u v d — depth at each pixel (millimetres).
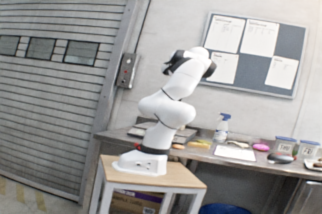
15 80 2577
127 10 2285
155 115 1341
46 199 2388
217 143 2076
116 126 2417
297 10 2068
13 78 2593
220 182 2238
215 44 2200
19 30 2566
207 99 2248
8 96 2601
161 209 1631
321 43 2038
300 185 1585
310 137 2077
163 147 1351
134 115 2380
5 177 2650
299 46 2058
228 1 2188
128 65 2305
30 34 2534
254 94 2169
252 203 2181
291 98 2086
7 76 2604
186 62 1406
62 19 2453
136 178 1252
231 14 2166
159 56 2323
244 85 2161
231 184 2218
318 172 1533
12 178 2619
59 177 2507
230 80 2182
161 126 1323
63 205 2345
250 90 2153
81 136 2429
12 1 2596
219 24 2188
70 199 2475
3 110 2620
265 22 2108
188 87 1368
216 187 2245
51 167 2510
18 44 2564
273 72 2109
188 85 1368
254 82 2144
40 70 2509
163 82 2321
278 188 2135
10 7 2600
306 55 2070
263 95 2154
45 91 2511
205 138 2215
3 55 2624
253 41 2135
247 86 2156
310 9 2042
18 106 2574
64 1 2449
